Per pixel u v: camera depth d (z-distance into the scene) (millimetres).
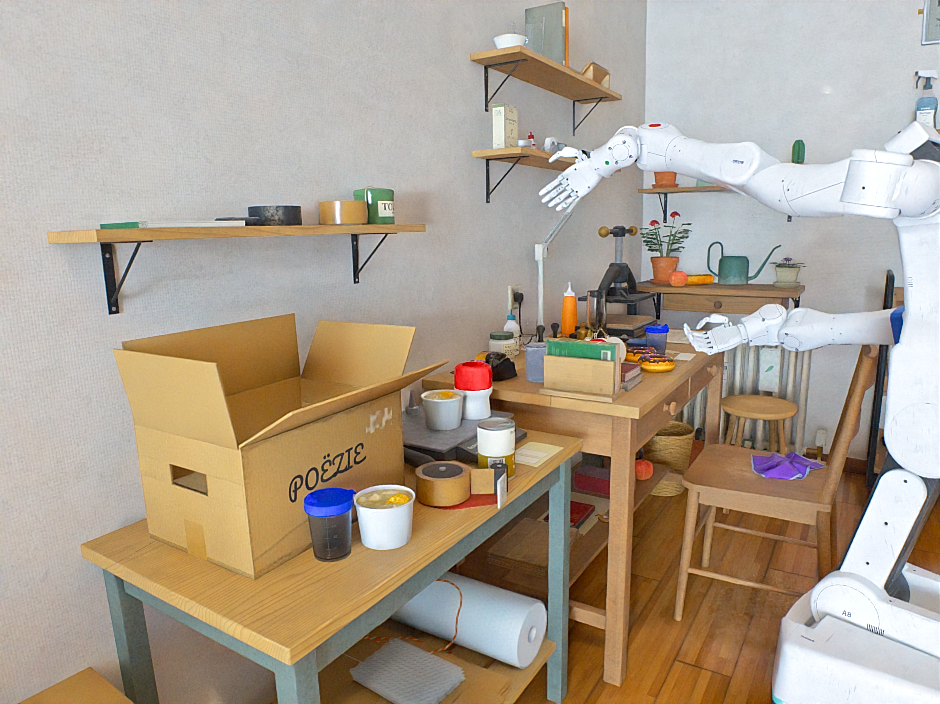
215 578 908
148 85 1061
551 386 1586
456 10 1791
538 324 2332
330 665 1446
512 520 2171
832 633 1246
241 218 1136
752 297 2821
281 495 933
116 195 1034
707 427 2481
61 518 1002
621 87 2944
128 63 1027
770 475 1838
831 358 3000
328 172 1435
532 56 1844
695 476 1877
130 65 1030
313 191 1402
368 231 1347
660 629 1886
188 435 919
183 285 1155
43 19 910
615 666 1643
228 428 858
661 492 2851
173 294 1140
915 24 2587
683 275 2982
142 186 1071
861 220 2832
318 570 928
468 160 1913
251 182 1261
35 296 943
